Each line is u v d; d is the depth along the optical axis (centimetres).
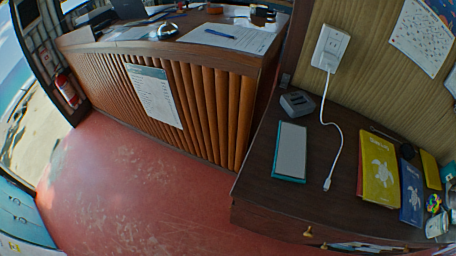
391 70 29.8
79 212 91.4
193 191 113.7
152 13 71.8
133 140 135.2
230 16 64.0
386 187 29.0
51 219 78.3
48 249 49.0
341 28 30.0
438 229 15.3
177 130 101.2
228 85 58.3
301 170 33.1
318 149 37.3
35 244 36.9
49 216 79.1
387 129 42.6
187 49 47.0
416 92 28.1
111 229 90.2
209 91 62.4
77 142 130.0
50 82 89.2
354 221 27.1
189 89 66.0
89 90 120.0
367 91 39.1
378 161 33.2
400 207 27.1
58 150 121.7
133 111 109.2
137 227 94.7
